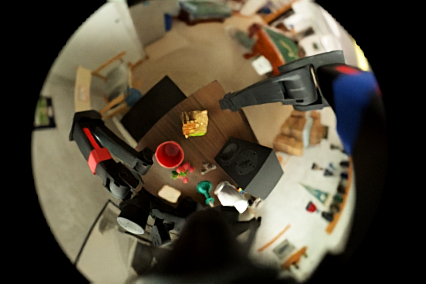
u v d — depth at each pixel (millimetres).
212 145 453
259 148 270
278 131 1906
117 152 183
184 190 472
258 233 928
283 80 87
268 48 514
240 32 825
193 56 888
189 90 1064
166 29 455
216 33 769
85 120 70
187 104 360
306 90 62
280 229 749
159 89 411
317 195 634
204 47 864
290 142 1480
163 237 102
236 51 1022
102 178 96
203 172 451
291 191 1093
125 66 328
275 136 1902
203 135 424
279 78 86
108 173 99
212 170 494
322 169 768
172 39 636
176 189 454
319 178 767
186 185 467
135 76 708
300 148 1219
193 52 858
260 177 240
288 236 566
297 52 631
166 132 364
